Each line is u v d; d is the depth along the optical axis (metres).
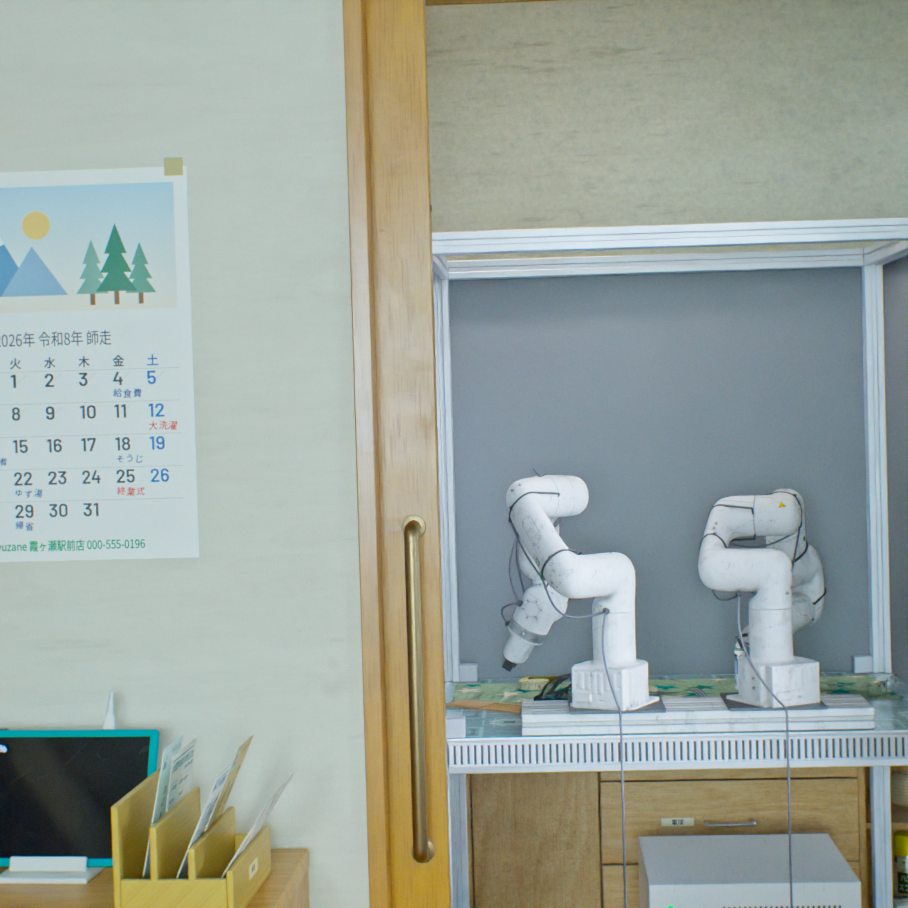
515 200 4.427
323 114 2.361
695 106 4.397
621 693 3.281
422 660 2.382
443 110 4.430
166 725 2.396
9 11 2.380
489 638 4.008
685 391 3.972
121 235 2.379
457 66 4.425
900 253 3.580
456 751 3.273
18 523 2.398
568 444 3.987
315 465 2.375
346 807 2.386
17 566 2.401
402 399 2.414
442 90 4.429
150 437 2.384
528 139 4.421
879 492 3.928
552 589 3.557
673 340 3.970
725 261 3.929
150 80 2.372
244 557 2.384
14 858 2.270
